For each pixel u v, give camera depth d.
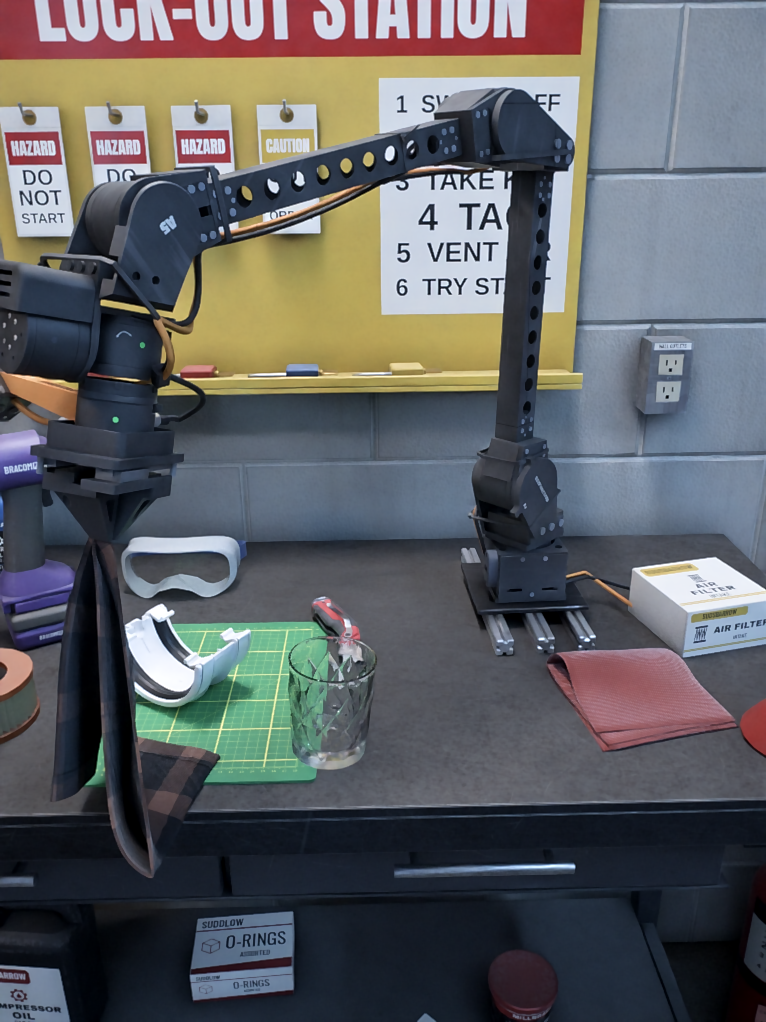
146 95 1.086
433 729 0.847
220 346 1.206
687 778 0.774
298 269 1.169
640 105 1.114
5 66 1.071
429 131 0.760
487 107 0.781
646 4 1.074
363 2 1.052
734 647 0.983
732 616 0.966
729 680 0.924
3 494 0.955
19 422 1.254
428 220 1.148
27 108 1.074
